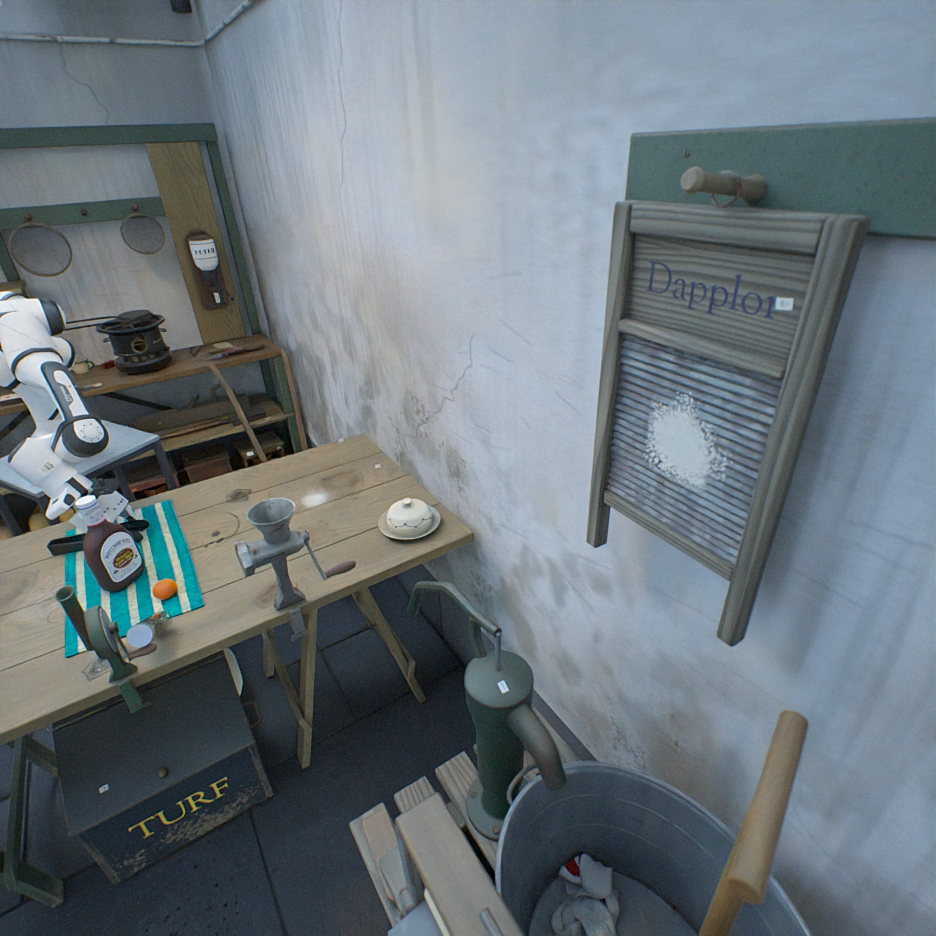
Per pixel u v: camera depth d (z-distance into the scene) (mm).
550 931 983
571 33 808
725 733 982
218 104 2562
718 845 898
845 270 527
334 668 2066
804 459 706
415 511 1482
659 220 675
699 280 669
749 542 701
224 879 1480
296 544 1212
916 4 492
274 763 1755
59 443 1385
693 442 742
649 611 1057
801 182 591
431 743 1790
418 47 1131
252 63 2002
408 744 1791
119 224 2567
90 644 1069
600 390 847
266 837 1566
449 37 1040
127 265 2648
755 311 622
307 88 1660
